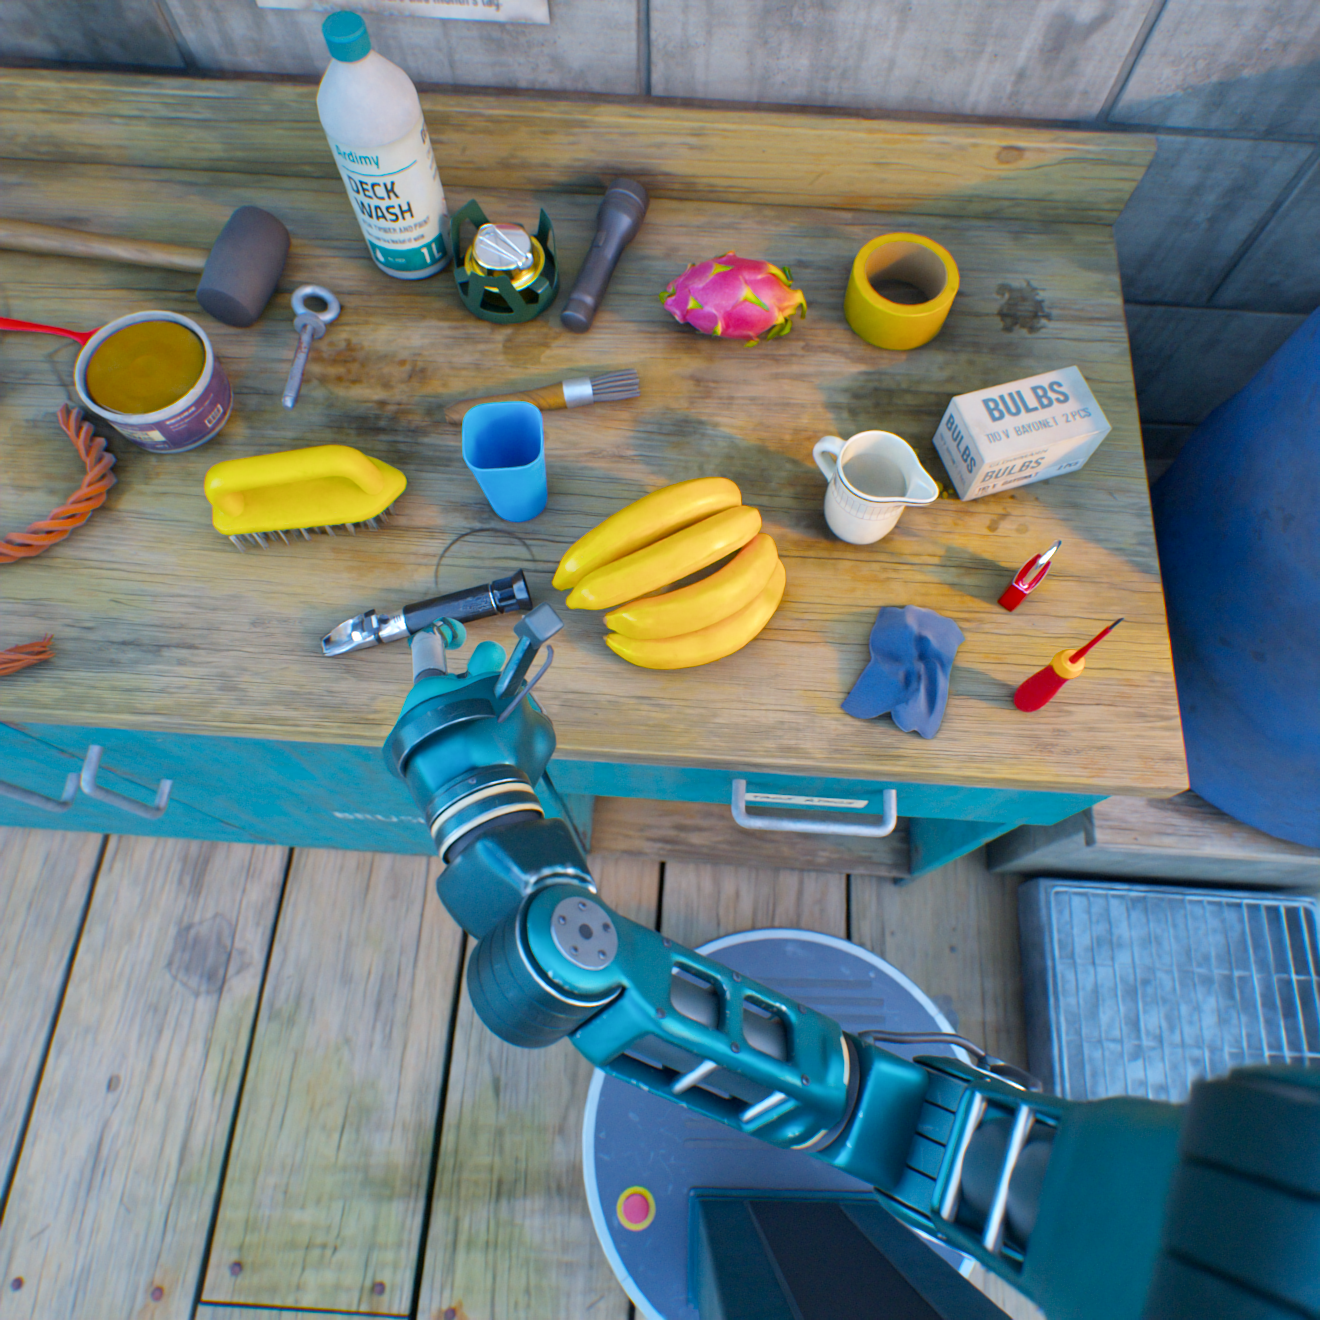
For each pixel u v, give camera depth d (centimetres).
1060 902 154.2
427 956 150.6
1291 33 82.2
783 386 88.1
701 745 75.3
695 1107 49.3
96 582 79.6
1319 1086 20.4
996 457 77.9
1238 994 149.4
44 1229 136.0
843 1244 94.1
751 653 78.2
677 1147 118.9
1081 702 77.1
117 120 91.7
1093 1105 33.4
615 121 88.2
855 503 74.7
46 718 77.2
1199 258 106.2
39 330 87.9
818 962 127.4
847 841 146.5
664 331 90.2
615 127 88.8
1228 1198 20.4
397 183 80.9
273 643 77.8
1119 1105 31.7
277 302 90.7
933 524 83.0
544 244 91.5
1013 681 77.7
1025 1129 40.5
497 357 88.8
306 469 74.6
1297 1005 140.1
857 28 84.2
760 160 91.2
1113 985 149.6
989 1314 73.0
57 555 80.4
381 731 75.3
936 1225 43.8
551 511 82.8
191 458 84.2
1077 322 91.4
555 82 90.9
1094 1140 31.8
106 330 81.8
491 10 84.3
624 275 92.6
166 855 155.8
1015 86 88.4
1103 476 85.0
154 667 76.9
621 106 88.6
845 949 128.1
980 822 113.7
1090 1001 148.6
